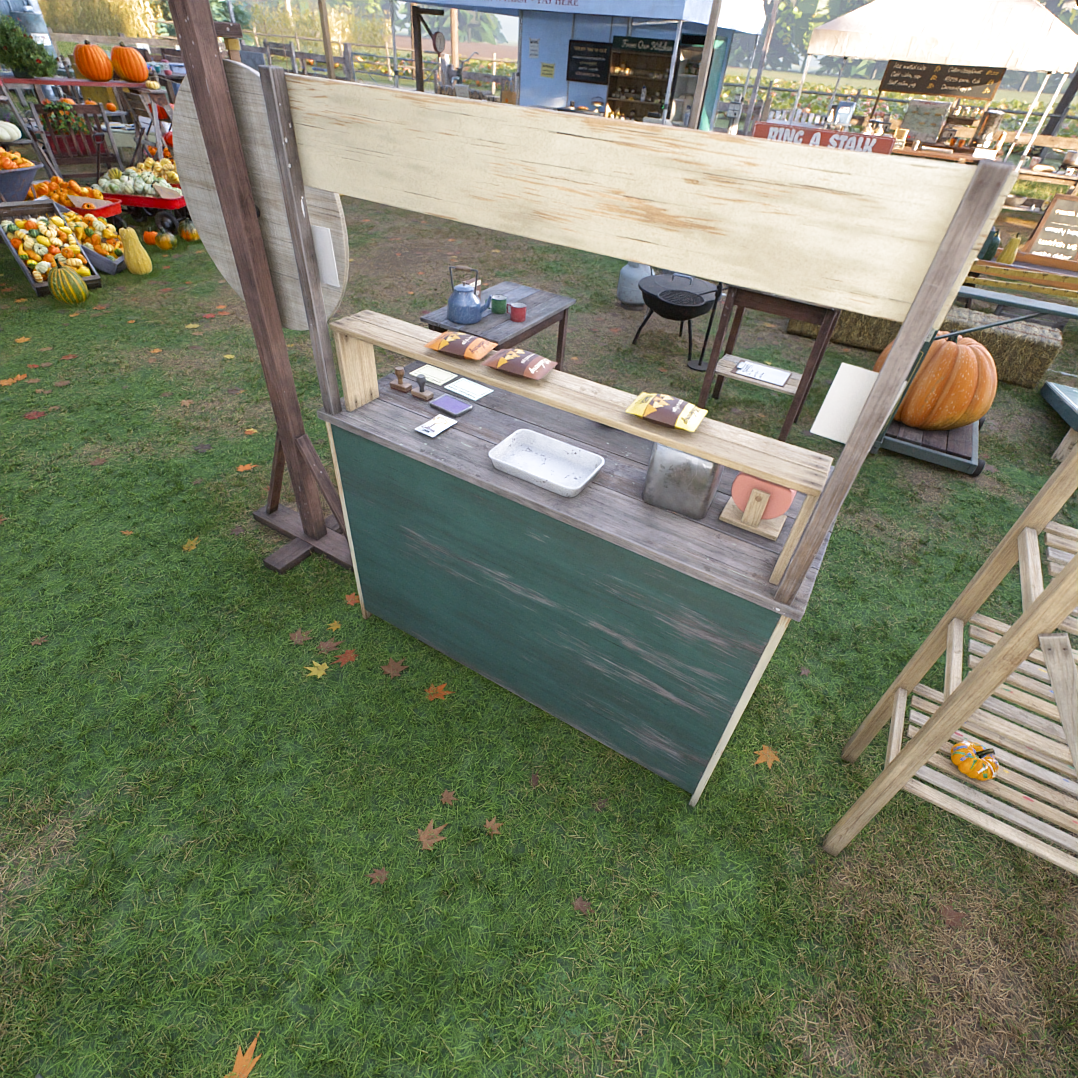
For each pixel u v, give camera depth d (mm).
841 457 995
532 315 3344
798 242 895
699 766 1664
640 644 1519
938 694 1658
